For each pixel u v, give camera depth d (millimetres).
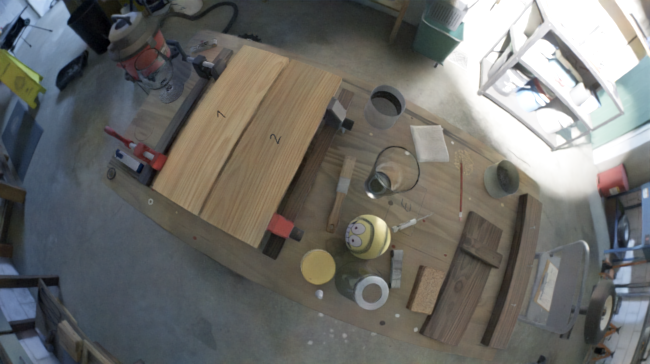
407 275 530
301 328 1155
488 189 577
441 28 1506
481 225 542
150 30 1098
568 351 1022
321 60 1528
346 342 1140
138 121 604
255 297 1187
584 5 529
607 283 569
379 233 464
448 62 1585
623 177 1015
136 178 565
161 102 618
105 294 1128
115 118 1406
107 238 1214
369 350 1129
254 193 495
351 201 568
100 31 1350
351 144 600
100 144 1358
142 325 1105
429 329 481
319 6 1671
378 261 537
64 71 1471
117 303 1122
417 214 564
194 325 1132
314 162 568
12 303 739
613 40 491
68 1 1038
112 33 964
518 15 1010
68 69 1489
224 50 642
